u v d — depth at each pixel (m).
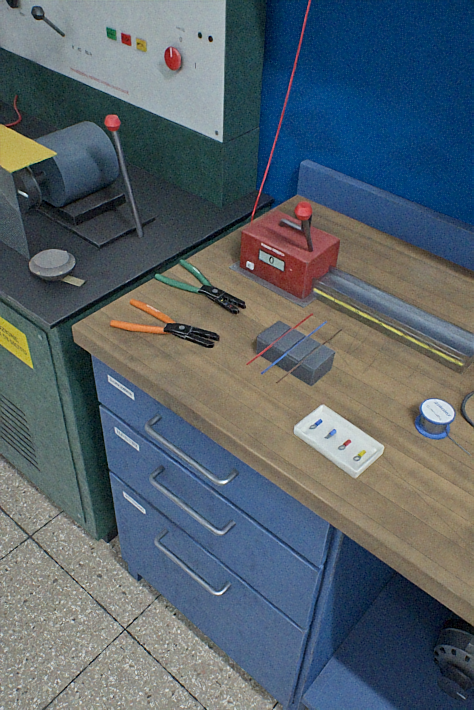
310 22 1.347
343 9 1.287
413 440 1.004
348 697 1.427
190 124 1.506
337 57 1.345
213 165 1.523
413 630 1.542
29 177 1.374
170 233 1.485
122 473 1.402
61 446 1.577
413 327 1.140
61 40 1.664
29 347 1.397
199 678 1.603
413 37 1.224
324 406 1.029
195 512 1.174
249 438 0.995
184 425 1.109
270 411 1.037
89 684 1.584
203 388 1.069
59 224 1.485
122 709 1.546
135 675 1.603
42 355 1.372
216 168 1.521
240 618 1.366
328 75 1.379
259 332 1.179
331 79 1.379
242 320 1.203
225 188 1.552
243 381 1.085
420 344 1.143
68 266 1.315
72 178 1.416
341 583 1.174
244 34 1.357
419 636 1.532
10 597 1.736
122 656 1.634
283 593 1.176
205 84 1.416
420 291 1.289
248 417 1.026
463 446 0.999
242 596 1.303
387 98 1.317
